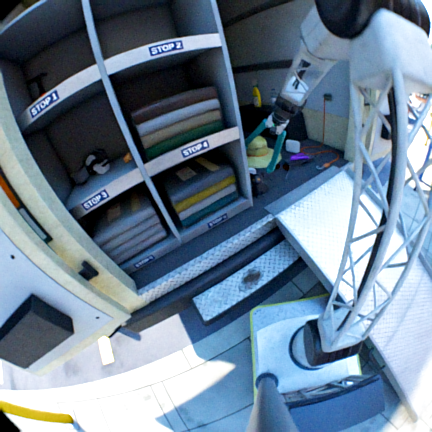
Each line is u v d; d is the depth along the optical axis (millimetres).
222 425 541
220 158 979
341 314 349
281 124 629
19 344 193
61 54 345
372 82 118
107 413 533
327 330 325
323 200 919
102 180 630
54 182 531
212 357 895
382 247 157
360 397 213
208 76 621
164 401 675
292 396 378
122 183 550
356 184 207
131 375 806
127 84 635
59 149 604
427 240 994
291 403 288
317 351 324
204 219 902
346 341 282
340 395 246
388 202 165
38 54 257
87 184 659
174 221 936
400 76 73
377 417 287
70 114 554
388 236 147
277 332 611
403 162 110
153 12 443
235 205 934
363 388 230
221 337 988
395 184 125
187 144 606
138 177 572
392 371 367
